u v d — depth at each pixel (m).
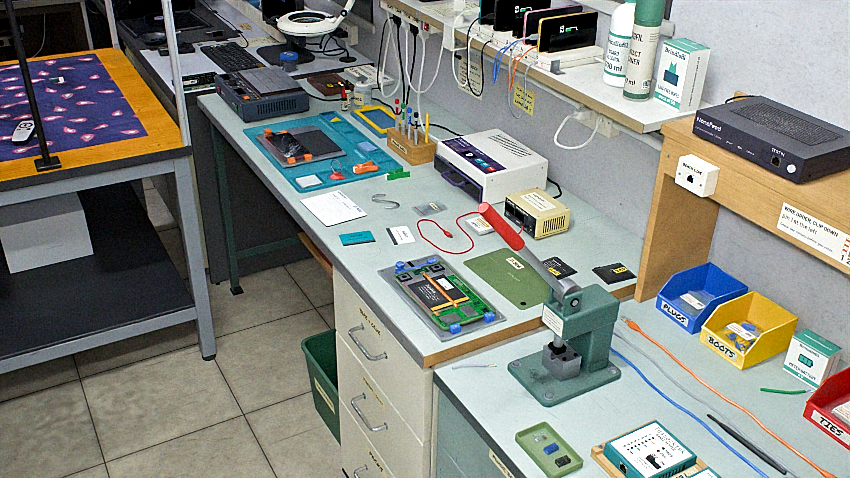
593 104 1.593
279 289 2.976
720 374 1.417
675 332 1.519
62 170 2.092
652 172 1.777
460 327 1.520
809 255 1.470
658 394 1.369
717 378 1.407
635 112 1.535
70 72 2.718
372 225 1.883
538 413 1.323
